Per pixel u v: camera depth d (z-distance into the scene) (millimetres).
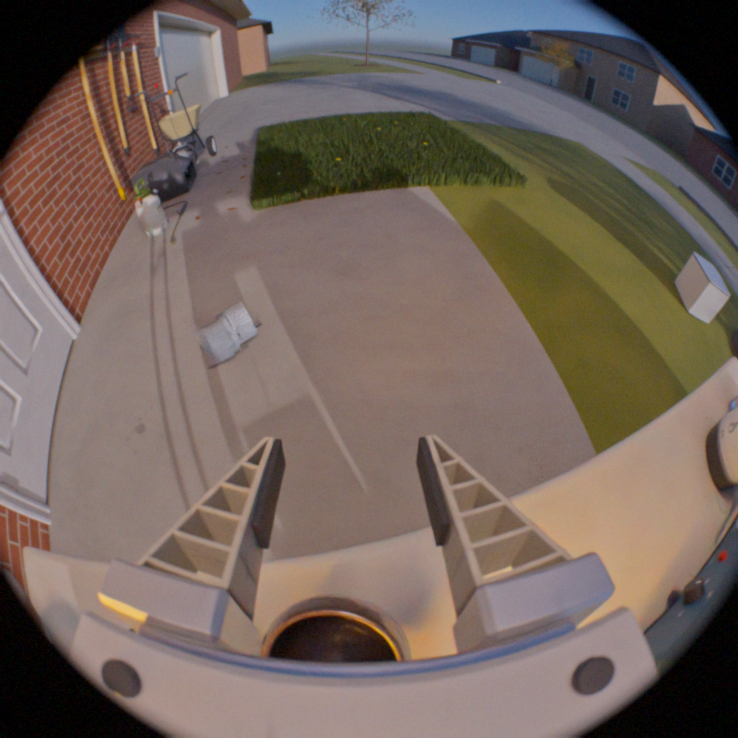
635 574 180
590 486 235
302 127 2479
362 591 199
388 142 2168
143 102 1628
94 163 1244
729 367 306
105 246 1557
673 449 244
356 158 1921
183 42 2459
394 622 137
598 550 202
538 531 56
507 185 1949
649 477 232
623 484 232
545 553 53
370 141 2191
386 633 123
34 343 877
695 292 1277
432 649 170
